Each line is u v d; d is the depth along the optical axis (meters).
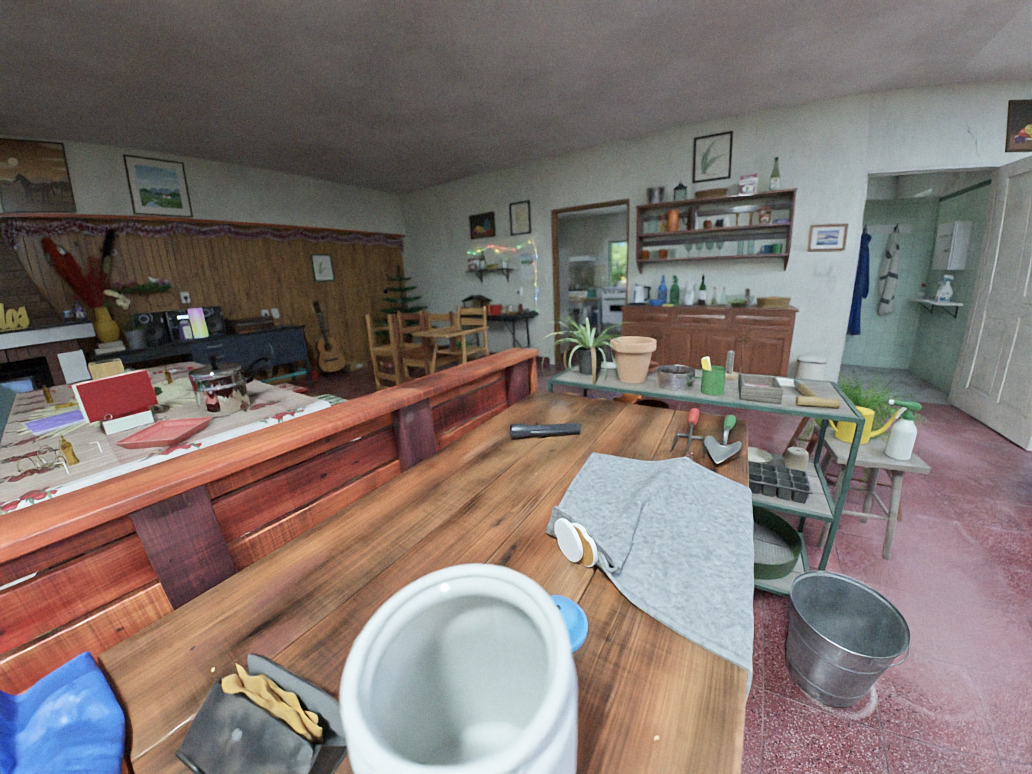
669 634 0.399
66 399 1.432
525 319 4.945
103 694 0.298
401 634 0.240
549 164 4.207
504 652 0.280
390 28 1.871
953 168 2.405
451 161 4.213
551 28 1.953
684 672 0.355
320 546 0.567
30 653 0.374
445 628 0.267
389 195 5.474
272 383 4.398
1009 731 0.648
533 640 0.258
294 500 0.697
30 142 2.327
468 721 0.304
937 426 2.391
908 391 3.151
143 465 0.828
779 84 2.543
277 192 4.106
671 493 0.658
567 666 0.182
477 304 5.263
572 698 0.187
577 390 3.697
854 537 1.438
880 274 3.771
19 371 2.494
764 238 3.240
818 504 1.035
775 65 2.291
